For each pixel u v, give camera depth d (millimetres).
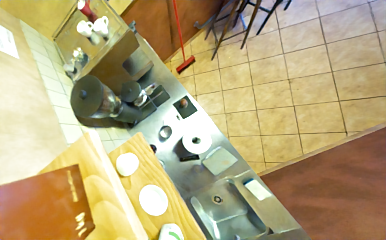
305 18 1249
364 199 638
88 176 247
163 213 482
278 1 1091
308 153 1167
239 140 1406
